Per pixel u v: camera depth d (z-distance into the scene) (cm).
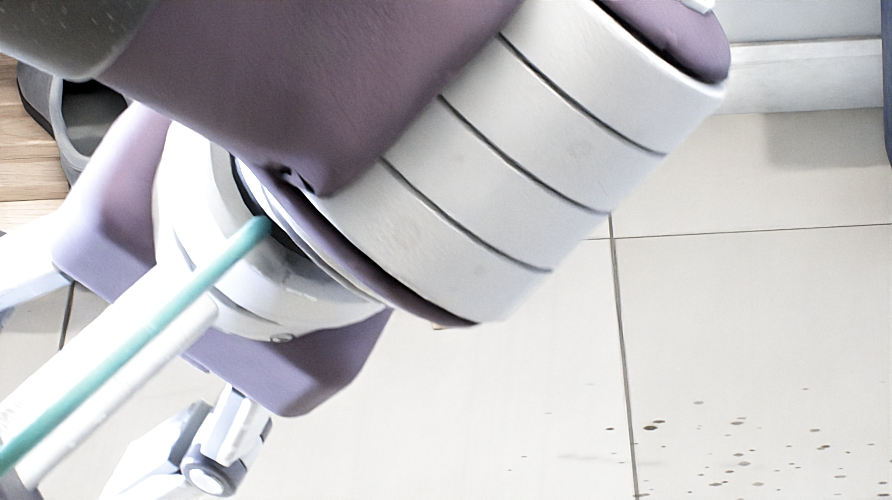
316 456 202.4
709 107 30.8
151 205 42.6
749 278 217.3
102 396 38.8
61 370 38.7
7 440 36.0
